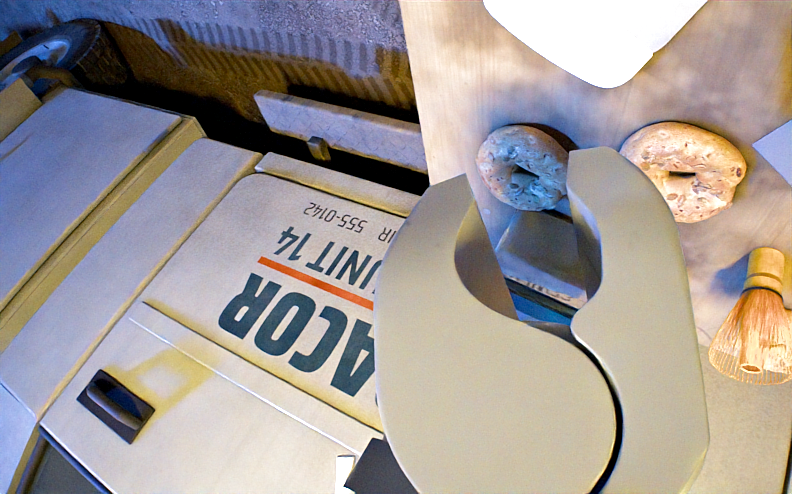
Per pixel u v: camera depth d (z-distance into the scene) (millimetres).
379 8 1339
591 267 143
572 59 297
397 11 1319
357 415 816
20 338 1028
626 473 74
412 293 120
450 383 98
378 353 111
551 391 88
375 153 1231
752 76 272
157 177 1350
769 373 741
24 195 1295
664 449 74
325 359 886
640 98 326
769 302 344
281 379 872
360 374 858
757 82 274
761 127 295
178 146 1381
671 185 351
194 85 2177
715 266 419
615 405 93
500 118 406
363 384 846
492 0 297
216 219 1144
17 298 1090
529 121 394
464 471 84
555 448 81
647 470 73
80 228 1196
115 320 1023
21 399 932
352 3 1368
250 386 871
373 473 100
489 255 157
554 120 380
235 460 800
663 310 91
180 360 932
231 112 2217
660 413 78
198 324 975
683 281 94
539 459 81
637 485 72
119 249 1140
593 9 279
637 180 124
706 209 340
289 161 1240
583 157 146
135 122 1402
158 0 1772
